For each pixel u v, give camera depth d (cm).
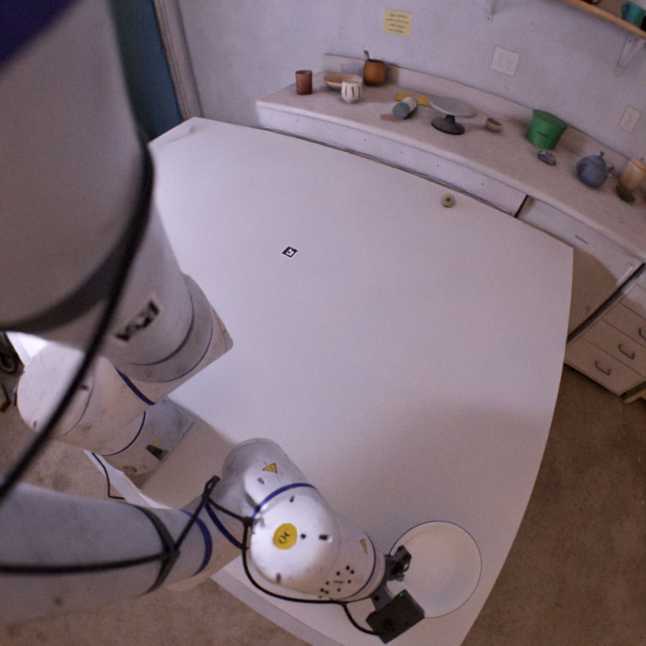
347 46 141.2
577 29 74.3
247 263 87.3
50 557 10.0
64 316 10.7
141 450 51.9
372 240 91.6
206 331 39.5
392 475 57.2
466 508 52.6
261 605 43.9
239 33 163.4
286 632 88.9
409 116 119.3
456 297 80.2
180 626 87.4
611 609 73.8
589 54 78.8
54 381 37.1
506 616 85.3
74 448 127.3
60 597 9.6
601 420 129.4
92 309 12.0
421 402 65.2
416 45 122.8
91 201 8.0
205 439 61.3
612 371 120.6
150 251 14.7
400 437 61.3
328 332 75.0
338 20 130.8
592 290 106.1
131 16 164.2
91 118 6.3
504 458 57.4
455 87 127.7
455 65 120.5
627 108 83.0
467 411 63.6
